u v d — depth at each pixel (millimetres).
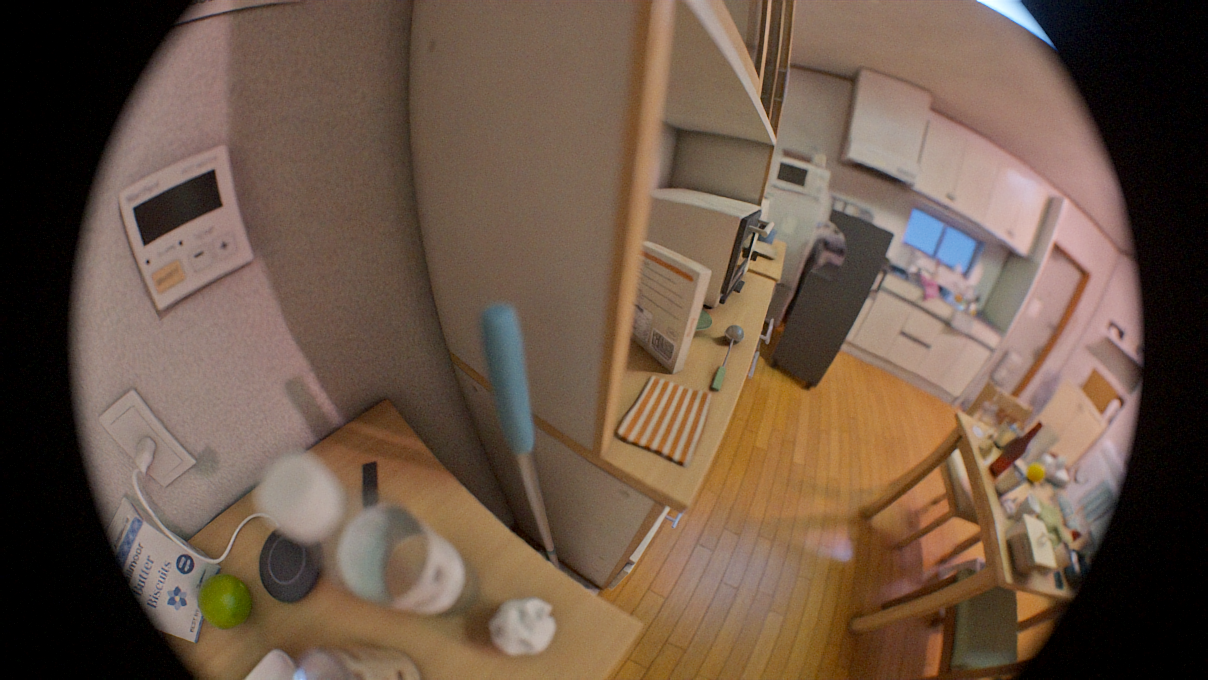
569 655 151
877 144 1350
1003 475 310
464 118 189
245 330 168
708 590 774
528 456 256
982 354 1243
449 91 182
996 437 447
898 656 354
